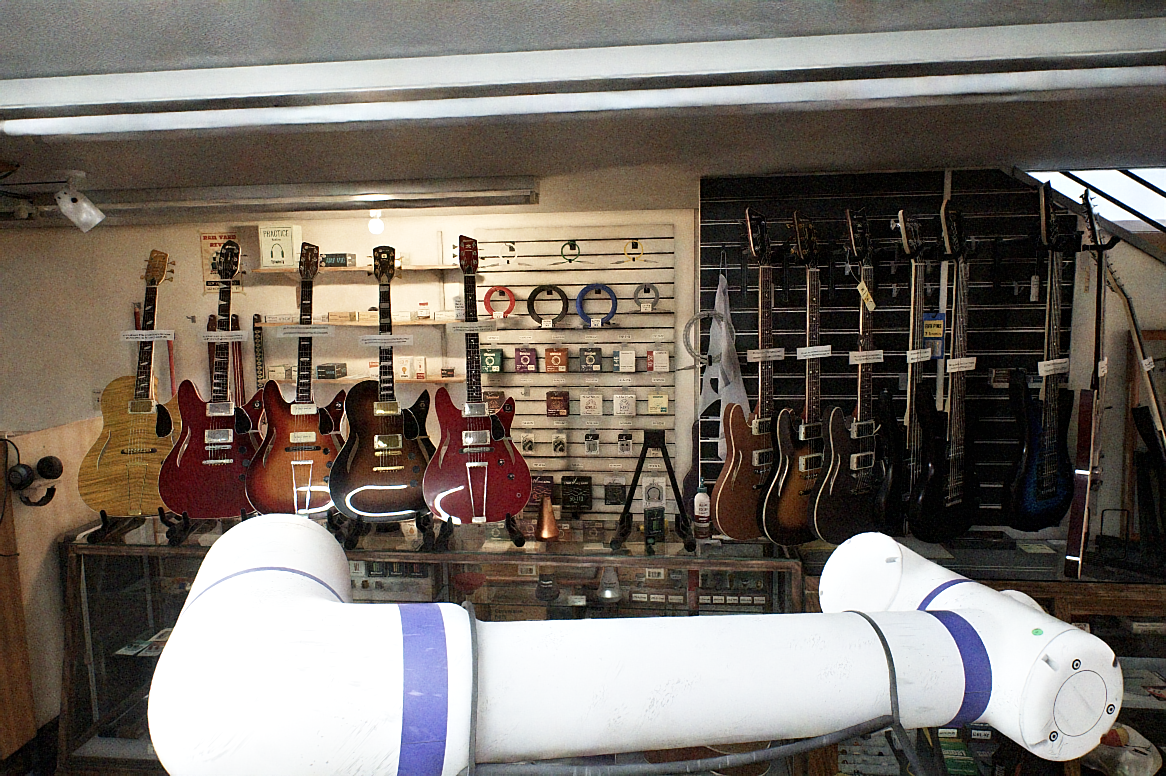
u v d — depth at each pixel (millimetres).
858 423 2455
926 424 2367
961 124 1902
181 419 2858
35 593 2890
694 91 1208
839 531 2497
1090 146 2281
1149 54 1123
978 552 2684
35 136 1428
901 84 1171
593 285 4100
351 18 1057
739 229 2779
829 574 793
